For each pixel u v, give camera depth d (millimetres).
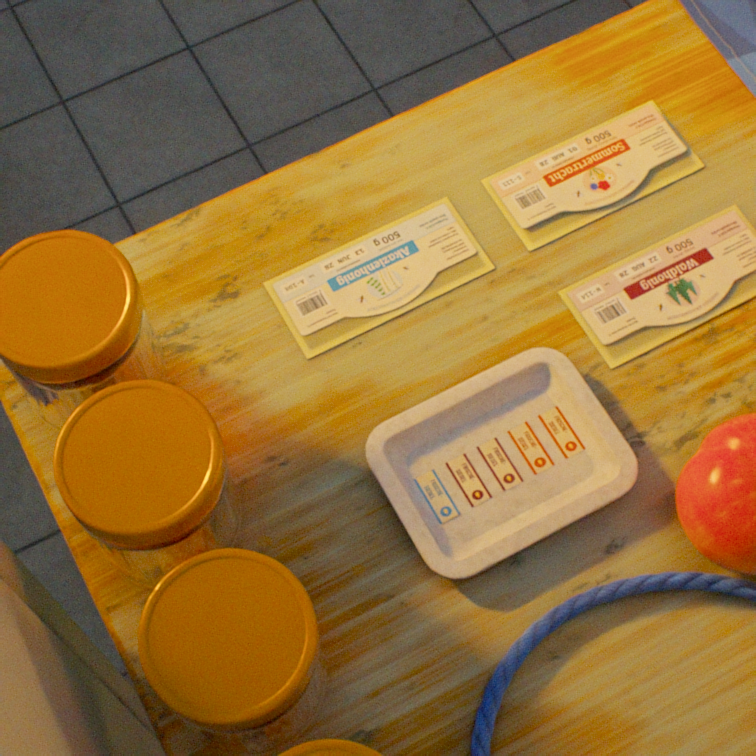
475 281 789
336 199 816
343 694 686
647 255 790
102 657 978
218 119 1880
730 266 785
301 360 769
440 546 709
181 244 805
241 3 1969
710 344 767
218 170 1843
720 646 692
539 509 721
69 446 644
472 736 670
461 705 682
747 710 677
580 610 694
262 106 1888
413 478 732
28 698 552
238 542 723
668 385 756
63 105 1898
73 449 643
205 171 1843
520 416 746
